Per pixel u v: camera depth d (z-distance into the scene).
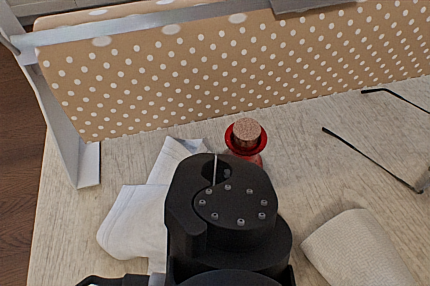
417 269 0.317
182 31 0.301
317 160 0.401
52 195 0.385
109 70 0.302
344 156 0.403
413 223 0.346
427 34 0.359
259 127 0.275
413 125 0.429
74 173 0.383
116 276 0.324
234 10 0.305
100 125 0.354
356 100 0.461
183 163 0.191
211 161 0.211
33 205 1.166
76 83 0.303
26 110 1.465
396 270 0.262
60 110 0.380
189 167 0.185
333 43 0.337
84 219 0.364
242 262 0.124
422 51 0.380
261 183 0.170
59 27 0.292
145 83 0.321
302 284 0.313
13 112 1.461
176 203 0.142
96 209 0.371
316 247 0.300
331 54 0.348
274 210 0.142
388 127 0.428
